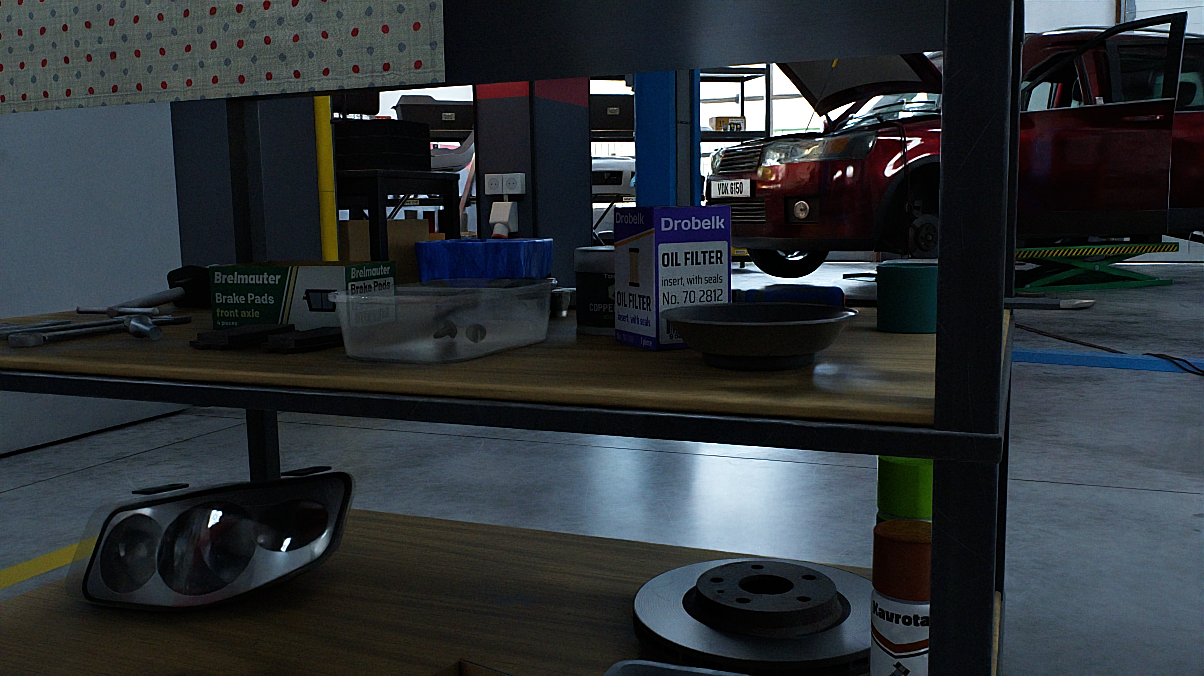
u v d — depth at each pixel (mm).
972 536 596
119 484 2259
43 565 1740
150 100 769
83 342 992
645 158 4522
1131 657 1316
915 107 9904
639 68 1315
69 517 2017
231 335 925
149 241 2926
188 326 1118
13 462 2482
